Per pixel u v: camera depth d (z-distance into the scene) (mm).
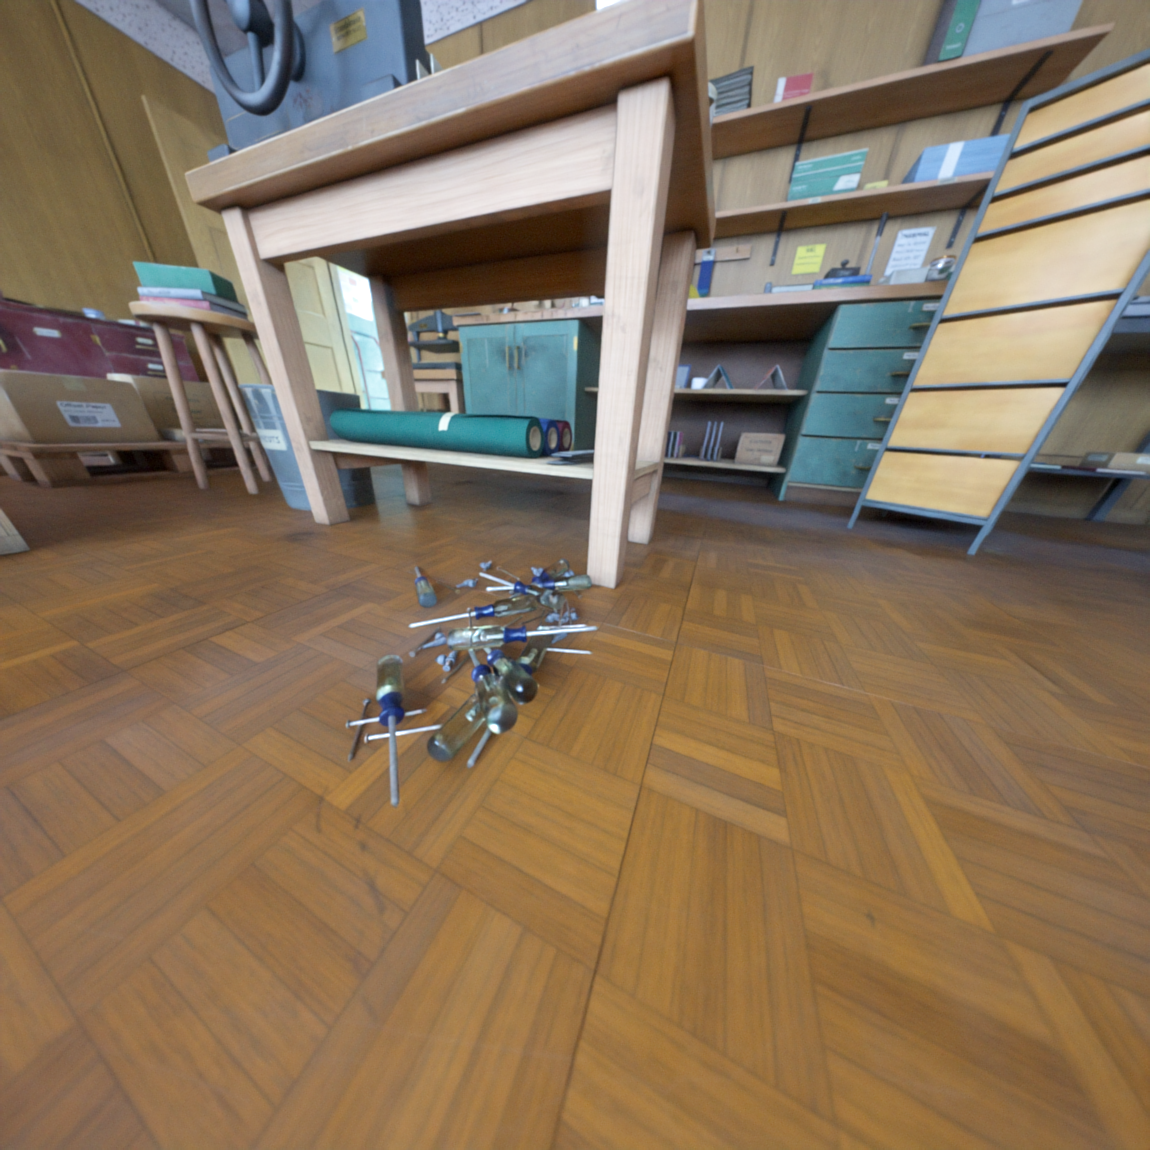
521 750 327
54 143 2012
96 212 2188
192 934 201
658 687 420
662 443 837
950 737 374
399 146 502
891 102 1480
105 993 179
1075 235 815
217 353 1201
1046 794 317
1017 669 500
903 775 327
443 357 2924
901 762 340
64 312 1936
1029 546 1195
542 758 321
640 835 264
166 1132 146
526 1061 168
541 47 389
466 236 735
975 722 397
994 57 1289
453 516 1125
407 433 792
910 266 1727
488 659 402
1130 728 403
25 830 244
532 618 544
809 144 1701
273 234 674
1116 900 244
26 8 1858
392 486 1567
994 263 914
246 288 736
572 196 467
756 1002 190
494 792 289
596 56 375
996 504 994
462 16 2004
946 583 810
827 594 710
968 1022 188
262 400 938
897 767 335
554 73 393
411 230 572
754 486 2298
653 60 367
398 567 713
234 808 265
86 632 457
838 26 1536
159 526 875
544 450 791
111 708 345
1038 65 1300
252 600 557
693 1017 183
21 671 385
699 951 207
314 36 532
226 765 297
